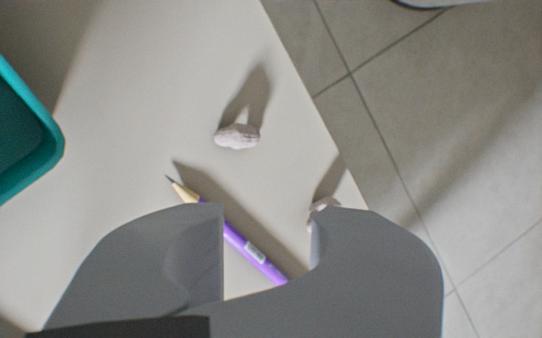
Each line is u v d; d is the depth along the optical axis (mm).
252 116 436
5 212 387
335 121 1292
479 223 1485
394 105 1338
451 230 1458
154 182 419
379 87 1316
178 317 105
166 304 111
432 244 1445
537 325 1620
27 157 373
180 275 146
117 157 407
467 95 1403
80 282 118
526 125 1483
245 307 110
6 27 369
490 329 1561
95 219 409
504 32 1409
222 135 416
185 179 426
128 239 138
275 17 1203
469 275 1503
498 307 1558
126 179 411
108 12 388
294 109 447
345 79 1283
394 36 1307
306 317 107
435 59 1355
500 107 1444
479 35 1385
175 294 114
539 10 1434
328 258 130
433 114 1379
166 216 162
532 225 1549
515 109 1461
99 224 410
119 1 389
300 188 460
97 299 112
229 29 418
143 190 417
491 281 1533
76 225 405
